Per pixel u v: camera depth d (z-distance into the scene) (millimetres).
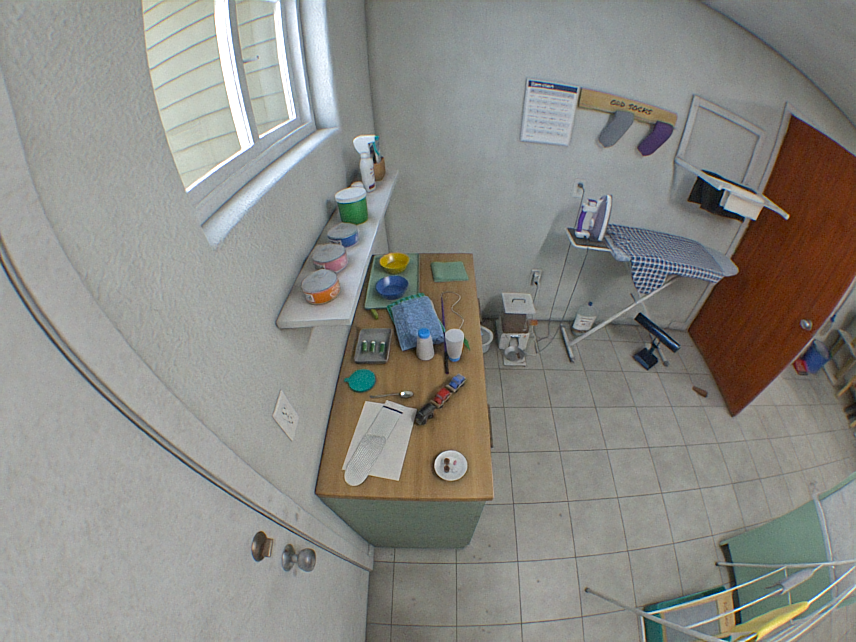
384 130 1392
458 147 1478
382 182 1099
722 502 1632
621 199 1652
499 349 2317
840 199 748
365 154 938
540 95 1214
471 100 1267
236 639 434
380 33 964
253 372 577
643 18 741
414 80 1180
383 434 970
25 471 138
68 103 85
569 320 2497
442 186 1666
